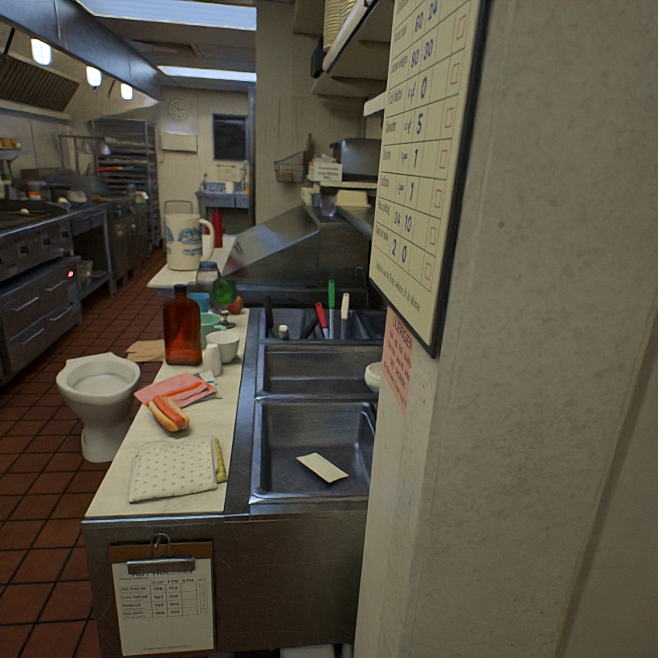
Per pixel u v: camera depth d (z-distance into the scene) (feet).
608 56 0.926
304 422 3.496
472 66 0.917
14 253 9.056
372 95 8.778
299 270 6.184
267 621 2.656
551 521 1.326
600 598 1.900
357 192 7.028
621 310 1.123
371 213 6.099
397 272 1.394
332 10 5.651
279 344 4.531
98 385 7.680
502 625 1.448
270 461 3.322
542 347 1.131
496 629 1.450
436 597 1.373
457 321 1.099
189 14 10.181
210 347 3.811
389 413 1.745
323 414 3.499
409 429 1.368
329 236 6.033
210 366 3.832
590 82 0.938
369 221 5.250
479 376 1.137
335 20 5.665
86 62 10.517
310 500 2.503
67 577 5.313
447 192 1.018
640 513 1.766
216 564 2.476
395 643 1.492
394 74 1.473
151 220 21.520
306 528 2.467
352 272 6.231
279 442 3.509
